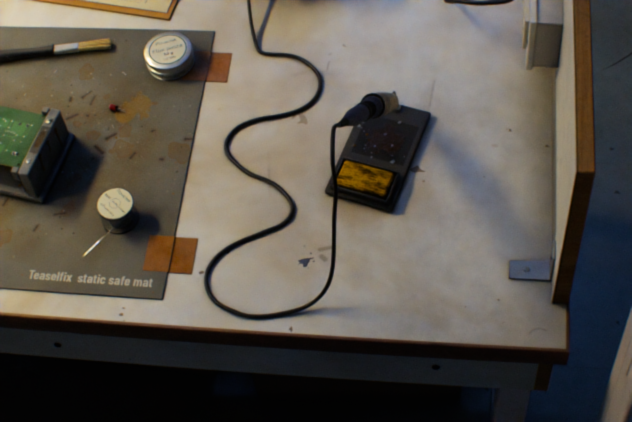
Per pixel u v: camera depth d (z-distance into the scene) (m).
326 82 1.571
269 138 1.530
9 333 1.487
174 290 1.422
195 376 2.243
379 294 1.400
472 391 2.188
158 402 2.220
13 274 1.447
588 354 2.209
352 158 1.494
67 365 2.273
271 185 1.492
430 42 1.595
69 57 1.624
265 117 1.542
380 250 1.432
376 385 2.142
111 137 1.546
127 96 1.580
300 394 2.186
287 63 1.593
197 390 2.228
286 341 1.391
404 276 1.411
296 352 1.440
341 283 1.412
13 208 1.498
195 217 1.475
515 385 1.455
